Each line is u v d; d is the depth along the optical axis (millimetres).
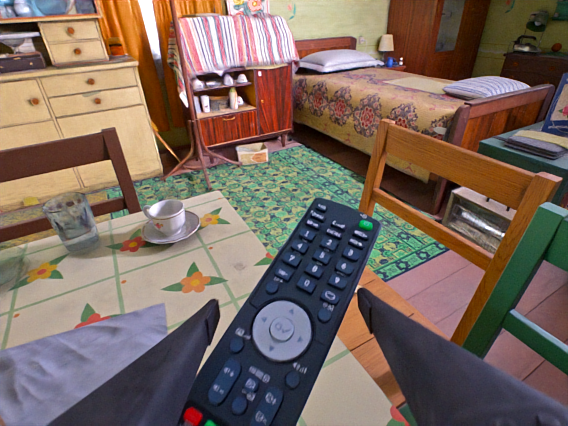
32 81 1859
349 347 710
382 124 782
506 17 3227
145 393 98
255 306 167
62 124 2033
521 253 464
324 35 3192
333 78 2733
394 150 773
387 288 879
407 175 2398
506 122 1875
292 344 155
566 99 1554
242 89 2765
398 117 1991
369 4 3277
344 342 721
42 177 2114
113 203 837
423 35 3147
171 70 2628
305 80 2810
